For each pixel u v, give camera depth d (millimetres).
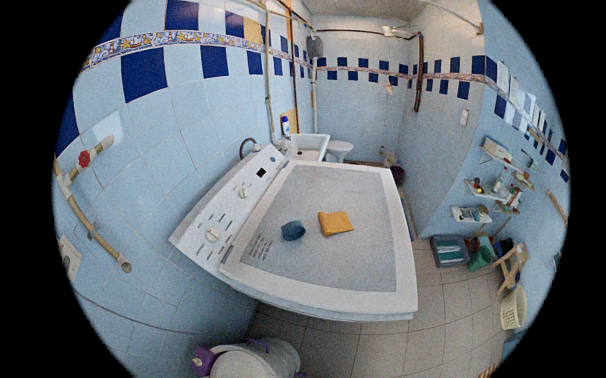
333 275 282
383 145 2221
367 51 1358
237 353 259
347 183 532
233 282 283
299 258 319
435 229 1102
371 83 1660
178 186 351
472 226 937
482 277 622
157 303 192
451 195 836
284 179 573
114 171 126
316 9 945
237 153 637
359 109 1967
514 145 327
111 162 114
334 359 524
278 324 757
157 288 217
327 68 1670
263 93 735
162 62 160
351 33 1224
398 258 293
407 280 245
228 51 383
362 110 1963
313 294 252
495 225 802
